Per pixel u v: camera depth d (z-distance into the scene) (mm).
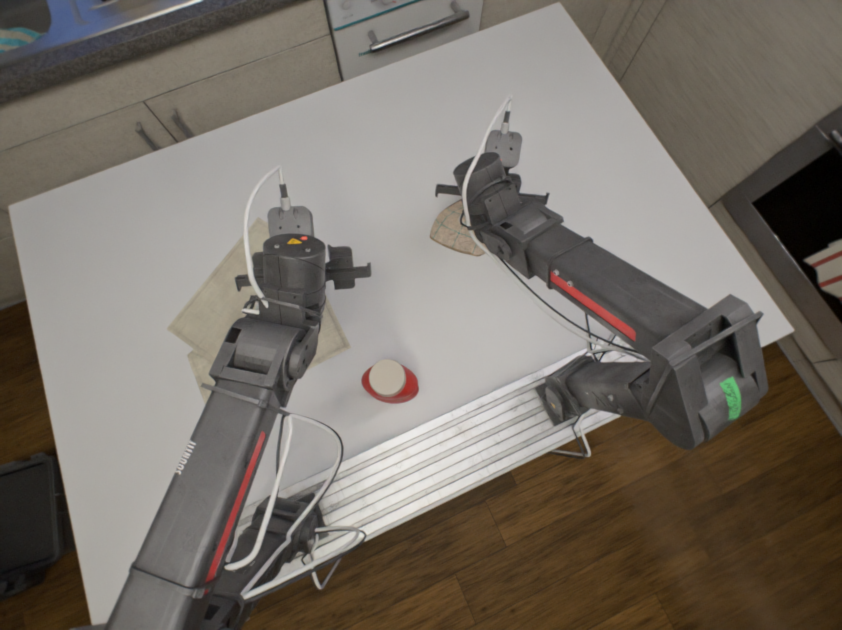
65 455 791
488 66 1022
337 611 1400
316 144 969
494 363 826
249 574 446
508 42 1041
